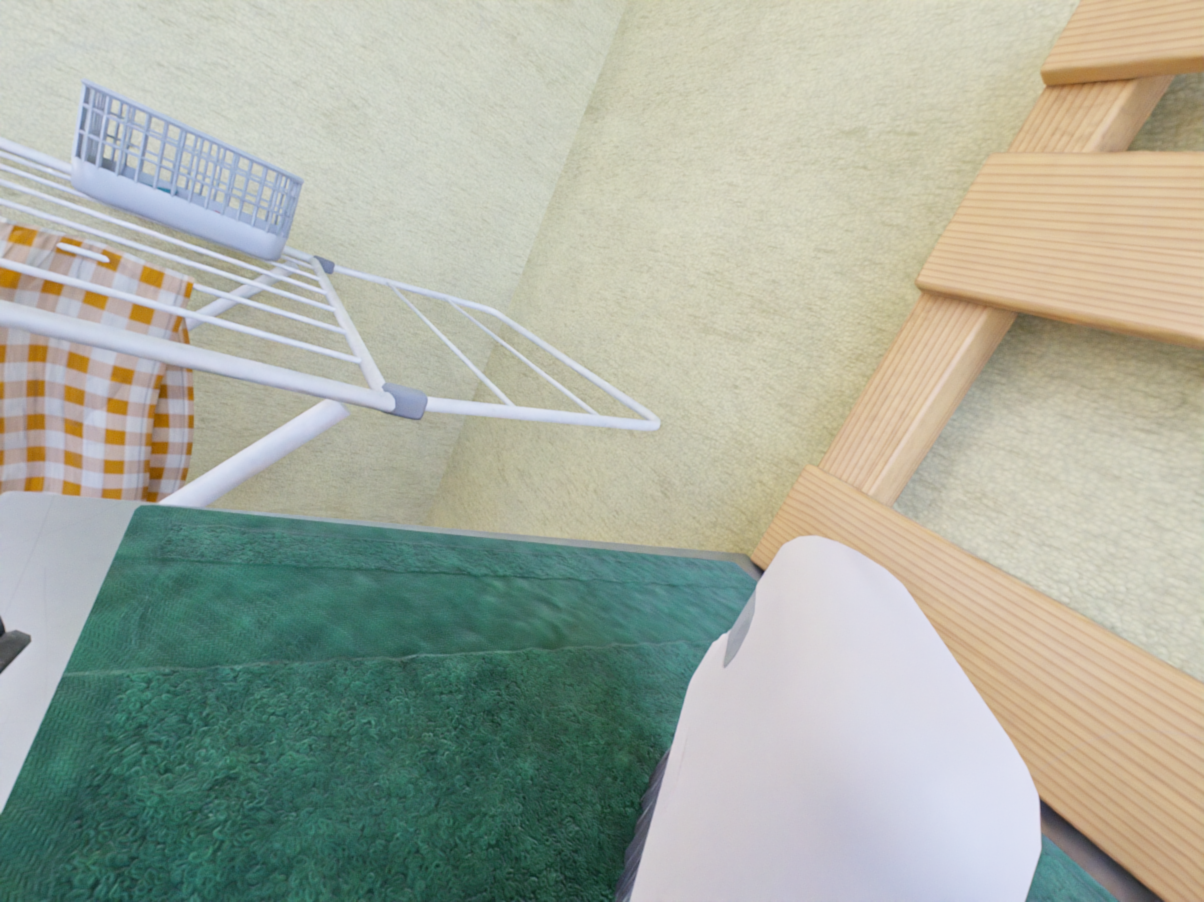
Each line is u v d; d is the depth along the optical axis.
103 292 0.271
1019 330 0.333
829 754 0.055
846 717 0.056
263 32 0.615
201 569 0.149
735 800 0.063
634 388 0.618
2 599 0.120
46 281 0.310
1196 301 0.227
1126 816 0.215
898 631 0.077
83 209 0.412
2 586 0.123
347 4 0.642
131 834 0.089
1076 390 0.305
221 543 0.162
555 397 0.752
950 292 0.306
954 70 0.395
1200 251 0.228
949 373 0.312
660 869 0.076
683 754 0.101
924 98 0.409
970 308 0.308
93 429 0.349
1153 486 0.274
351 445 0.899
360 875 0.098
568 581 0.232
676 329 0.581
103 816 0.089
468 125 0.769
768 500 0.450
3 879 0.078
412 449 0.962
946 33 0.405
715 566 0.329
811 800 0.054
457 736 0.134
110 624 0.122
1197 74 0.290
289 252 0.681
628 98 0.749
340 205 0.733
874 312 0.408
